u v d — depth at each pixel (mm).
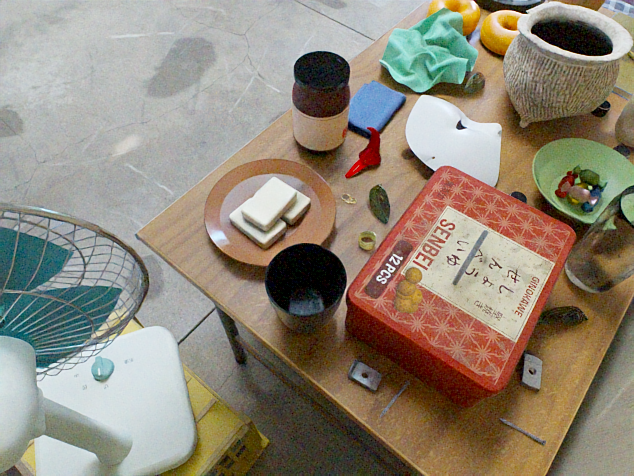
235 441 774
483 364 425
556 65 608
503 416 487
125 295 1153
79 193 1315
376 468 962
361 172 659
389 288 464
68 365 775
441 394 498
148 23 1744
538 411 491
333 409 1022
